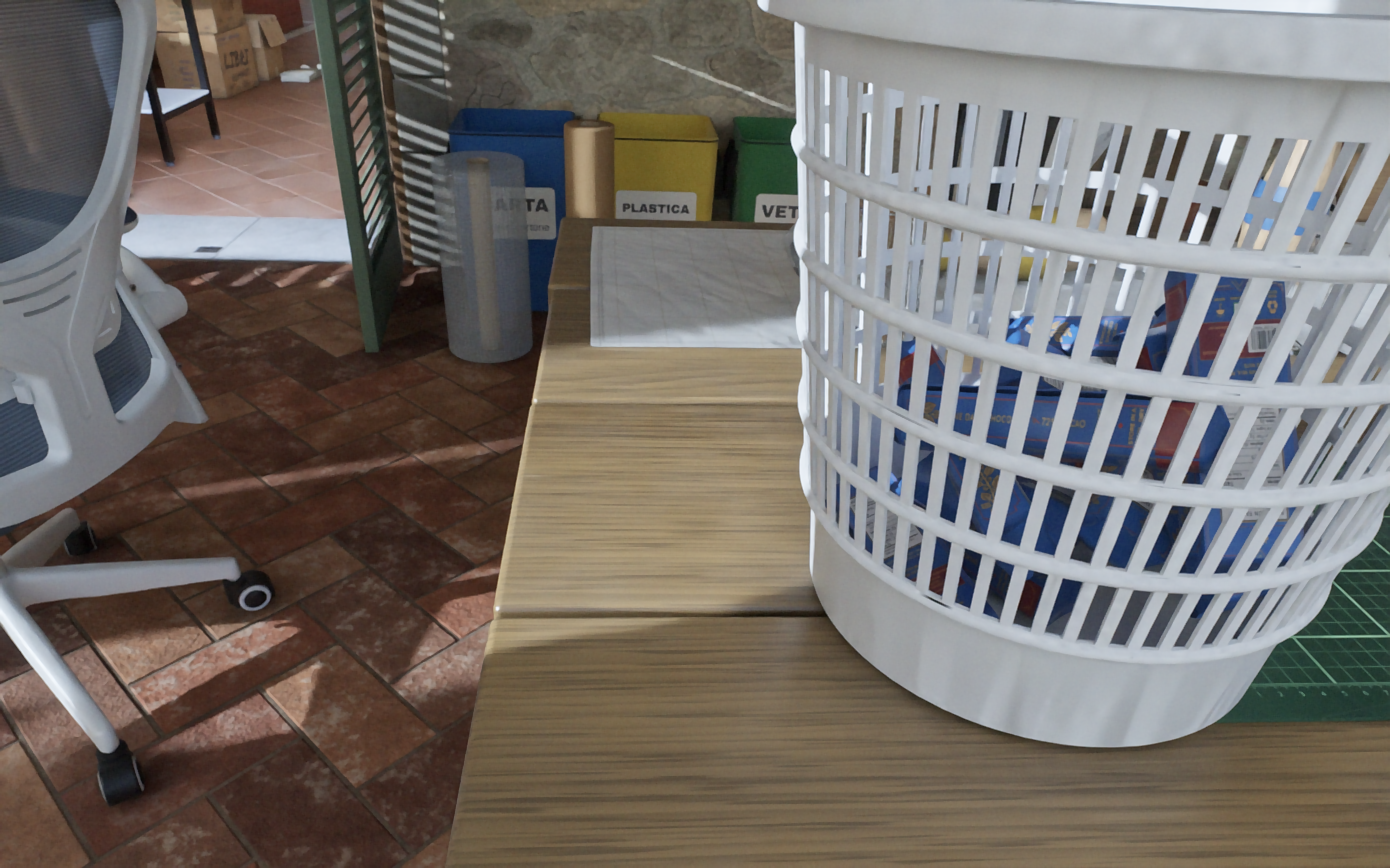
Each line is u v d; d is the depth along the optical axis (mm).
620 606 431
